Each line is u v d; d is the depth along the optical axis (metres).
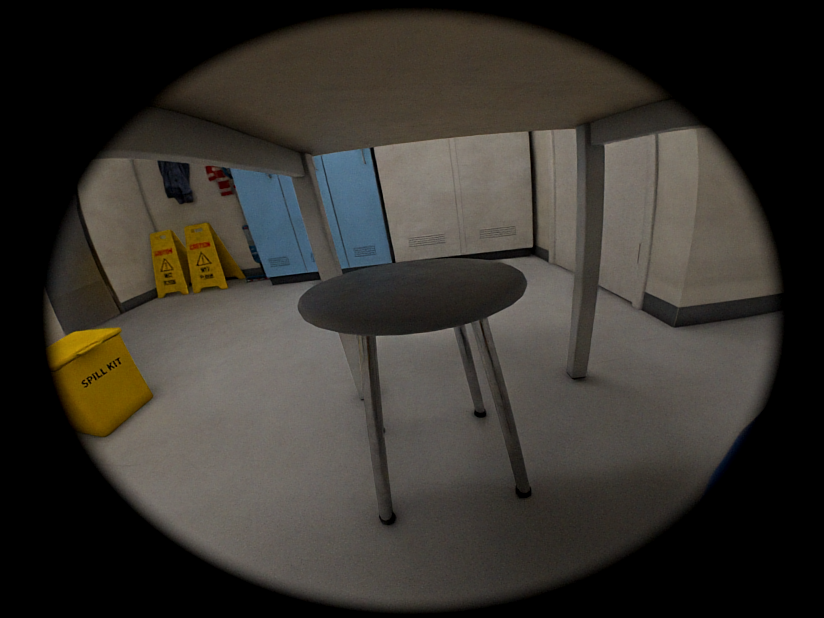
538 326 1.127
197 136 0.262
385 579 0.388
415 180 1.937
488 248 2.143
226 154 0.312
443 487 0.543
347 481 0.578
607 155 1.166
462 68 0.242
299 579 0.389
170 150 0.227
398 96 0.306
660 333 0.961
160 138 0.214
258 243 2.111
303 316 0.362
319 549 0.443
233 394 0.921
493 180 1.938
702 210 0.801
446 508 0.500
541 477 0.534
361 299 0.367
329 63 0.202
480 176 1.927
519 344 1.018
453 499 0.516
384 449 0.435
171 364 1.172
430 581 0.379
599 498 0.472
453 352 1.019
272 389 0.928
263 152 0.402
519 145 1.838
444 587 0.367
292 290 2.073
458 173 1.918
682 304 0.942
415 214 2.035
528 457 0.584
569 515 0.453
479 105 0.372
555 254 1.883
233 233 2.556
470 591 0.356
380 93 0.289
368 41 0.174
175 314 1.877
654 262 1.032
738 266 0.879
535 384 0.805
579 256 0.666
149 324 1.742
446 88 0.294
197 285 2.388
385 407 0.789
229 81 0.198
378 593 0.365
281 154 0.464
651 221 0.993
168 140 0.224
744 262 0.872
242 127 0.330
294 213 2.022
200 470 0.627
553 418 0.677
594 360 0.873
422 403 0.788
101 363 0.770
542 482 0.524
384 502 0.461
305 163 0.561
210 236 2.332
